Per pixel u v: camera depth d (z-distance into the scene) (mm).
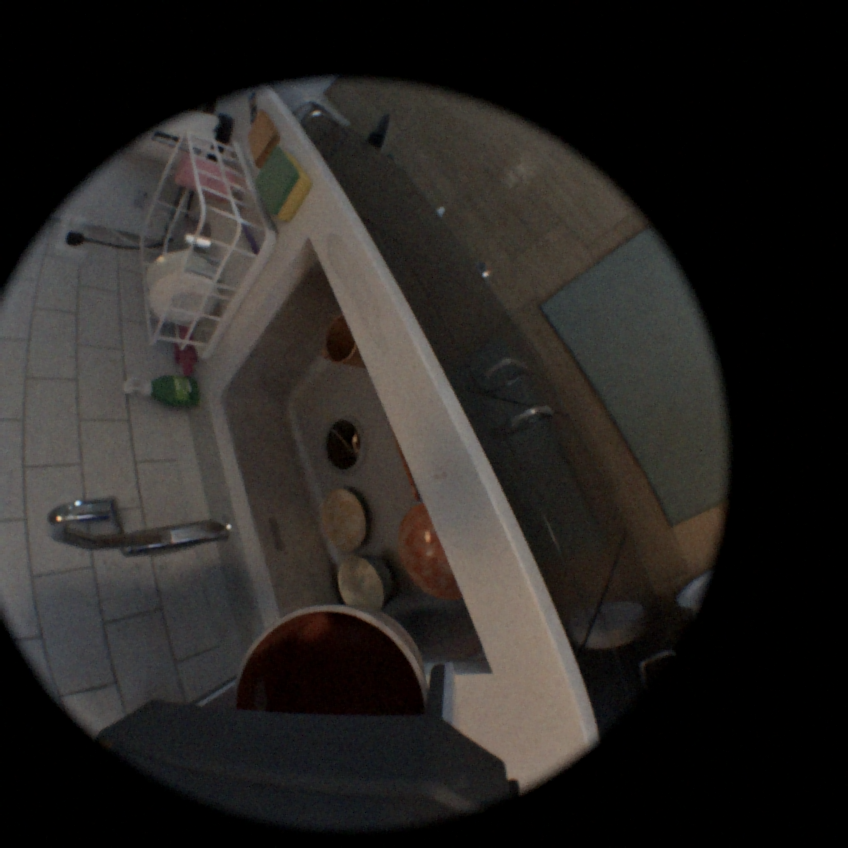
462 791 53
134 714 86
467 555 296
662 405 780
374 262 361
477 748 69
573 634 315
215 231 651
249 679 137
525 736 254
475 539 290
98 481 601
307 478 761
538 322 1004
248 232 531
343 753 65
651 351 789
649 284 771
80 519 331
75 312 705
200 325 703
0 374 546
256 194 513
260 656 144
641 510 827
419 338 338
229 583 657
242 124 589
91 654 474
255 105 551
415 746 64
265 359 658
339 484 707
